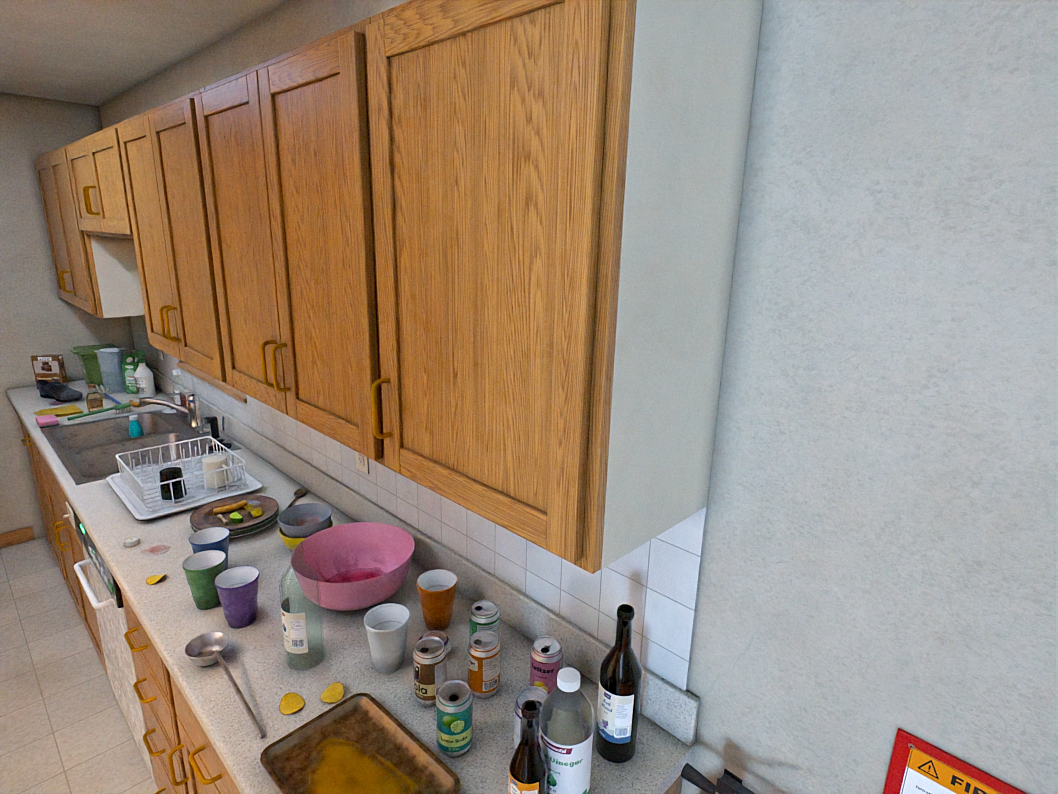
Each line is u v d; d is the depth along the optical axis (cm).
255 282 139.0
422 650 120.7
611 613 120.4
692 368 87.7
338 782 101.0
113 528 182.9
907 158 73.0
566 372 73.8
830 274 81.4
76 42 214.5
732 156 83.6
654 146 70.3
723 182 83.3
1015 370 69.2
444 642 130.2
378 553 163.9
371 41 90.3
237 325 151.8
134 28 197.1
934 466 76.6
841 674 89.9
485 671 117.9
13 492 339.9
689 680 110.4
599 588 121.6
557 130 69.4
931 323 74.2
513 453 84.8
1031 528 70.7
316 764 104.2
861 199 77.2
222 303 154.4
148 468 223.4
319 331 120.5
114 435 285.1
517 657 132.5
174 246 176.8
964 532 75.5
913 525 79.5
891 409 79.0
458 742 105.2
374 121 93.3
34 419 280.2
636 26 63.7
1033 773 74.8
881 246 76.6
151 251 194.5
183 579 157.7
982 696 77.3
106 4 176.0
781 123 82.5
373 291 104.8
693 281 82.9
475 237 82.6
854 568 85.9
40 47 222.1
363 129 97.5
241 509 190.8
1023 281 67.3
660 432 84.8
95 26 196.2
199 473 219.8
